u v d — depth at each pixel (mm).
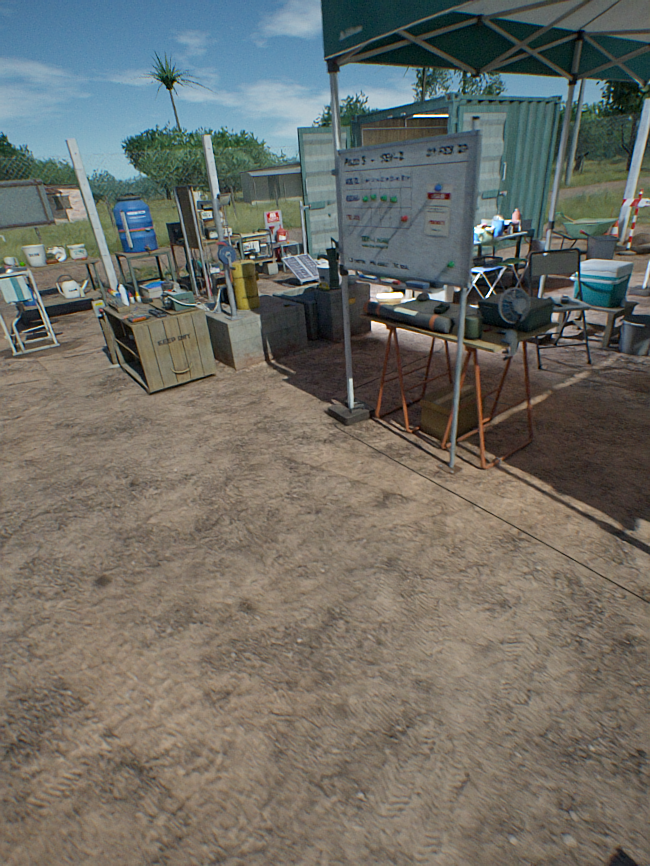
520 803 1224
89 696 1574
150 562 2121
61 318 6551
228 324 3963
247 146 35764
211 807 1267
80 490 2683
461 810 1220
